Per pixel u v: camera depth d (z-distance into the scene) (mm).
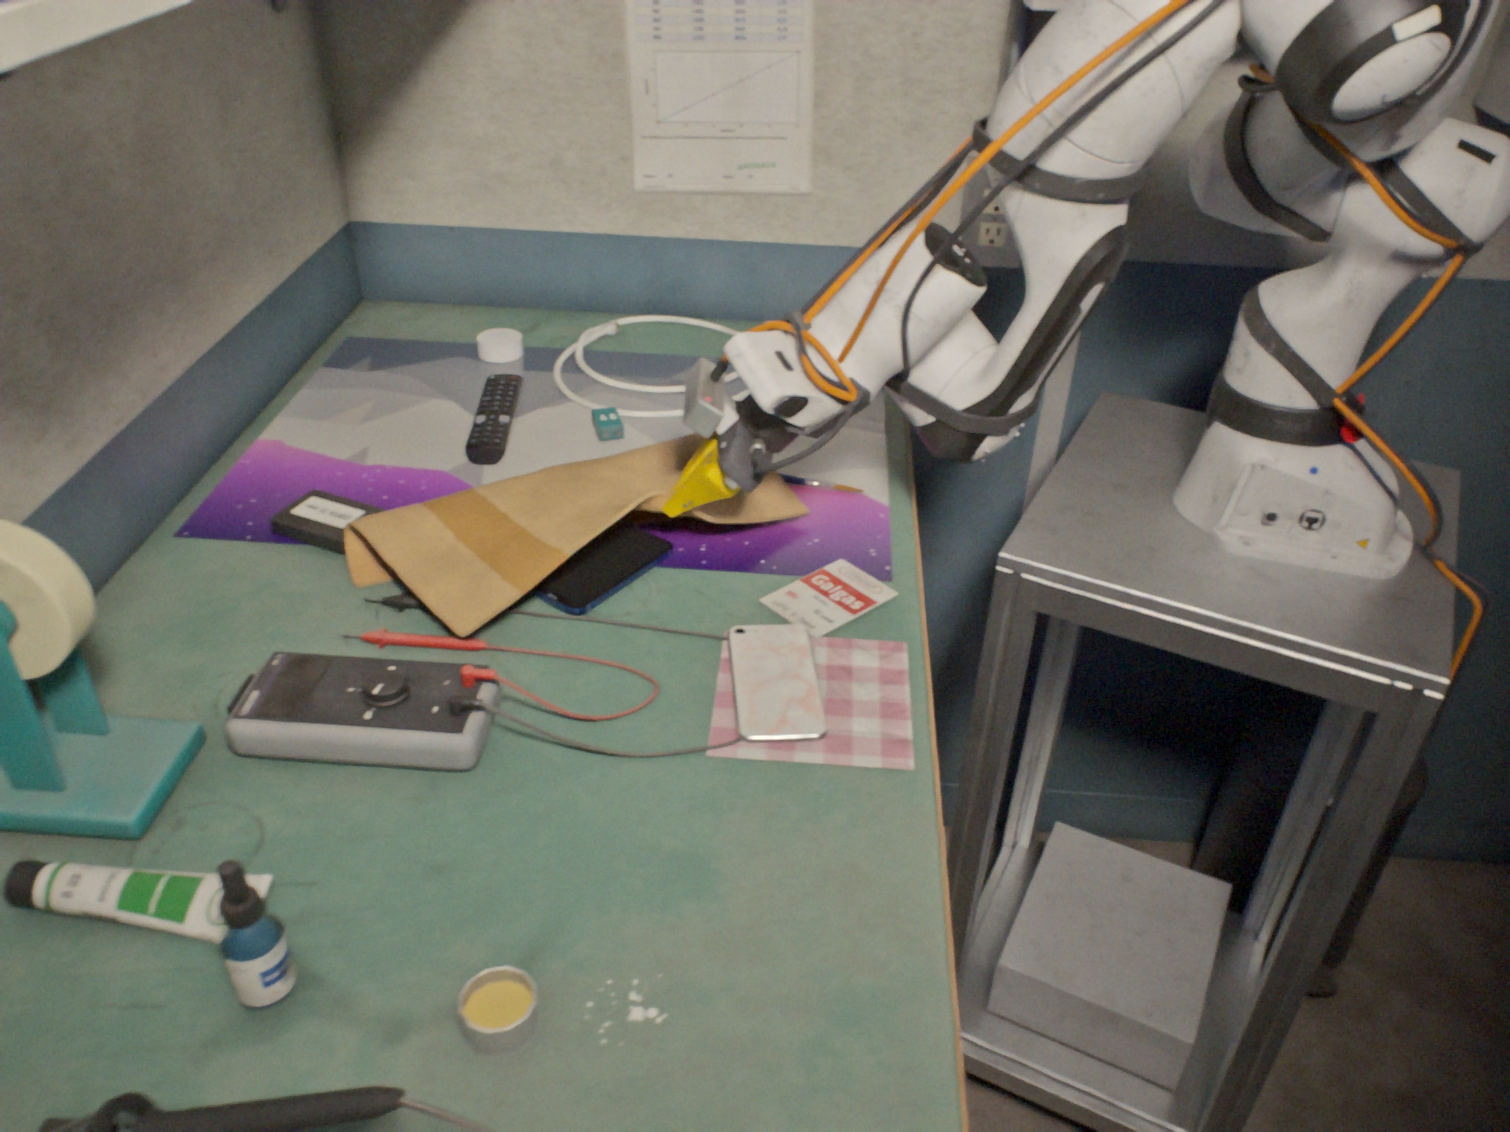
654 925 742
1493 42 1310
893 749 878
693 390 961
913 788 847
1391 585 1104
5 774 802
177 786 828
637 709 905
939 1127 638
